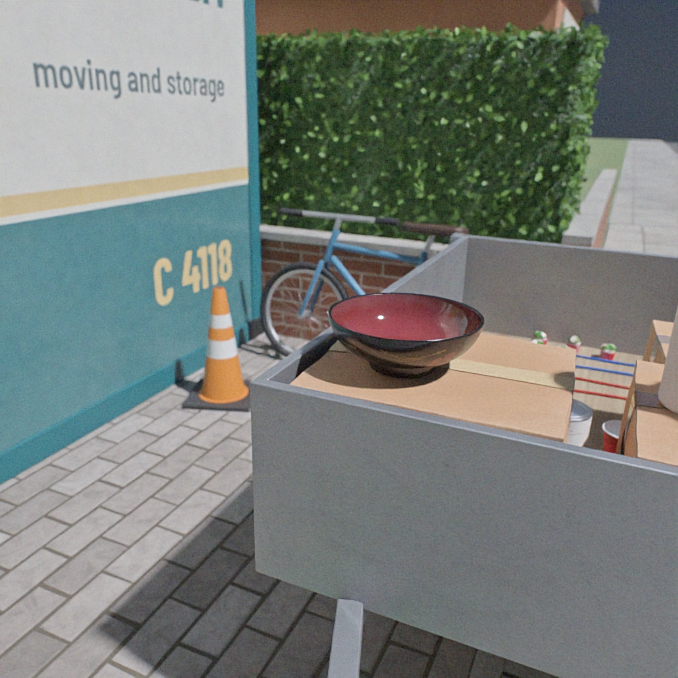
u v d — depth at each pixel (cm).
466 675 130.6
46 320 198.1
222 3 252.9
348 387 90.9
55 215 194.7
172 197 244.1
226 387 245.0
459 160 275.1
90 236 209.1
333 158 299.0
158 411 240.5
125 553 163.7
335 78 285.0
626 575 74.7
